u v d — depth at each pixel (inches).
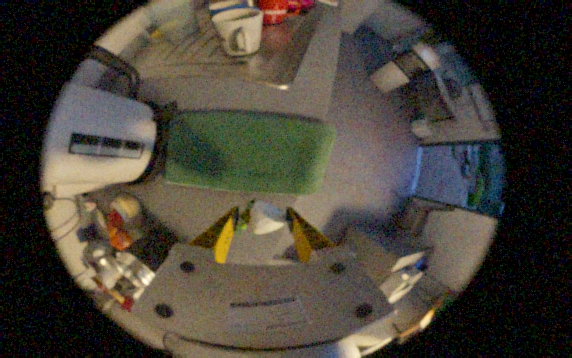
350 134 44.75
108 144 2.86
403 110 46.42
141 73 5.87
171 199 7.46
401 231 47.63
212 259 2.35
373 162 46.61
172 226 7.61
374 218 49.27
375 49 41.75
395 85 34.55
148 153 5.67
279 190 7.53
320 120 7.80
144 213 7.32
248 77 7.01
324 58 7.35
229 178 7.27
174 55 6.29
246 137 7.20
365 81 43.35
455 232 16.18
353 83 43.03
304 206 45.59
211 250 2.46
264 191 7.47
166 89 6.64
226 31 4.05
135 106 4.11
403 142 47.63
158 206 7.41
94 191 6.39
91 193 6.30
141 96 6.38
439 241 22.63
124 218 5.37
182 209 7.58
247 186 7.36
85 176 2.07
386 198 48.96
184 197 7.54
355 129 44.76
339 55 41.13
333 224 47.36
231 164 7.27
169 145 6.75
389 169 47.77
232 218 4.66
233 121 7.03
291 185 7.54
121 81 5.46
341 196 46.50
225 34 4.36
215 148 7.11
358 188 46.90
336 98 43.11
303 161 7.47
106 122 2.43
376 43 41.19
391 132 46.46
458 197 68.44
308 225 4.31
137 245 4.42
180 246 2.32
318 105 7.70
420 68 17.57
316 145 7.42
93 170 2.44
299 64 7.20
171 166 6.88
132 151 4.43
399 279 15.65
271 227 5.16
